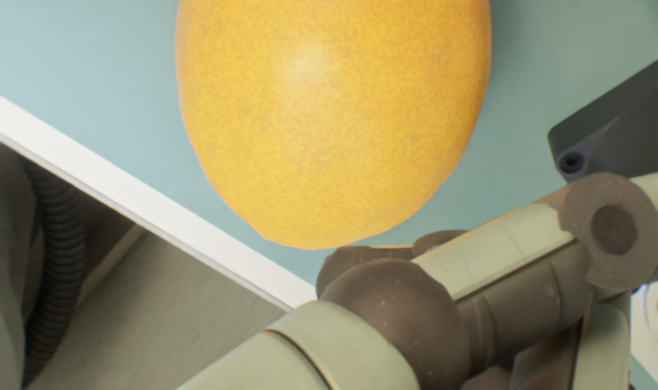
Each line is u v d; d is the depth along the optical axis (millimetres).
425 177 404
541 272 236
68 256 1313
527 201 490
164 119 467
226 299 1255
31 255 1560
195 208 485
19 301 1273
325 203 400
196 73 396
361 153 390
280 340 221
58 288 1328
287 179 395
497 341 234
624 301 265
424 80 386
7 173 1288
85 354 1434
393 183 398
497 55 462
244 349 222
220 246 495
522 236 237
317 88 382
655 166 435
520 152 480
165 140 471
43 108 463
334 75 380
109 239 1494
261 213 409
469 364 232
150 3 447
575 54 463
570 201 241
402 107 386
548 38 460
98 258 1492
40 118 465
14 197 1290
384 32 378
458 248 235
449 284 231
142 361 1325
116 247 1474
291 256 496
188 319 1294
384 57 379
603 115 464
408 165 397
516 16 456
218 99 394
